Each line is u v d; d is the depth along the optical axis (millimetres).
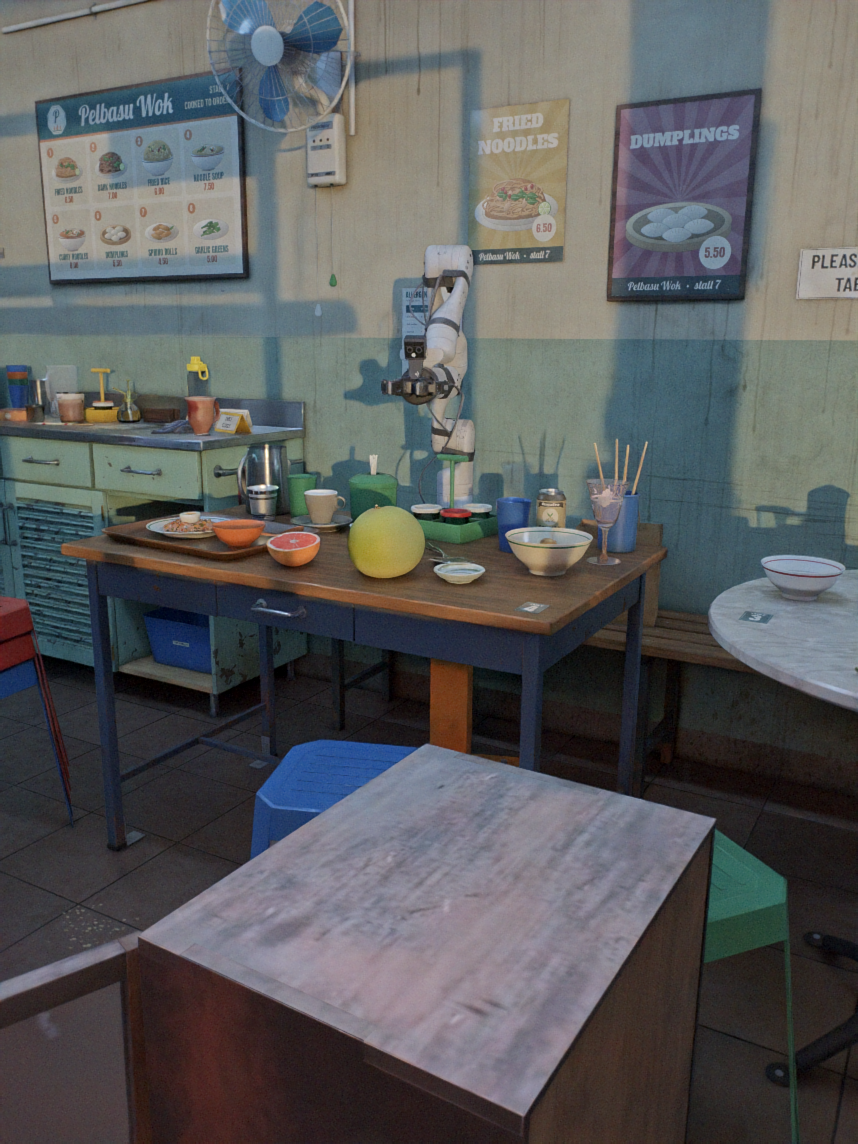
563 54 2542
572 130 2571
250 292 3211
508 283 2750
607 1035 744
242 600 1900
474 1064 641
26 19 3461
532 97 2606
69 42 3382
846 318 2334
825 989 1793
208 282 3291
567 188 2609
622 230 2547
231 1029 736
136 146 3304
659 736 2606
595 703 2884
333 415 3145
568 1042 662
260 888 845
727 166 2387
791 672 1304
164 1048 788
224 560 1933
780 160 2336
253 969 736
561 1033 670
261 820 1571
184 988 757
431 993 711
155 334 3461
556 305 2692
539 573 1831
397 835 938
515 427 2830
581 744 2879
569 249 2641
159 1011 781
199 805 2482
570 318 2679
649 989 838
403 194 2857
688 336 2530
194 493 2847
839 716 2535
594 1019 709
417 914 808
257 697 3237
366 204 2926
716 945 1253
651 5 2410
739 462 2530
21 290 3762
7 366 3669
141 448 2918
